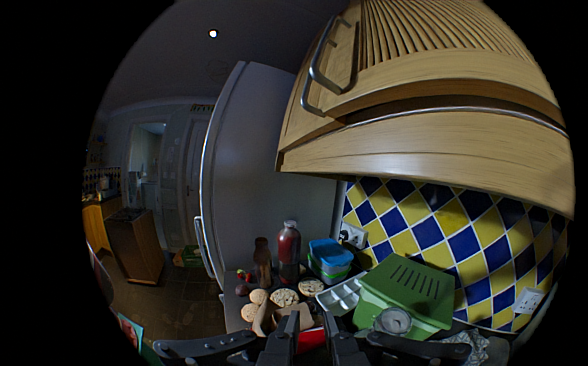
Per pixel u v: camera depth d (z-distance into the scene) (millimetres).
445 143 63
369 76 74
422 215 350
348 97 93
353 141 143
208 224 329
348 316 273
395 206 439
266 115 400
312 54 258
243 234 426
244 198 414
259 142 411
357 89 85
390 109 96
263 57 525
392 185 451
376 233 498
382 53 62
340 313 283
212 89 712
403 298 158
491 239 136
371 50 71
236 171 379
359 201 585
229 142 339
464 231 222
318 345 149
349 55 88
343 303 312
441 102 55
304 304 234
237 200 398
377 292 186
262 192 457
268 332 160
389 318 105
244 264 433
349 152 148
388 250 443
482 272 132
